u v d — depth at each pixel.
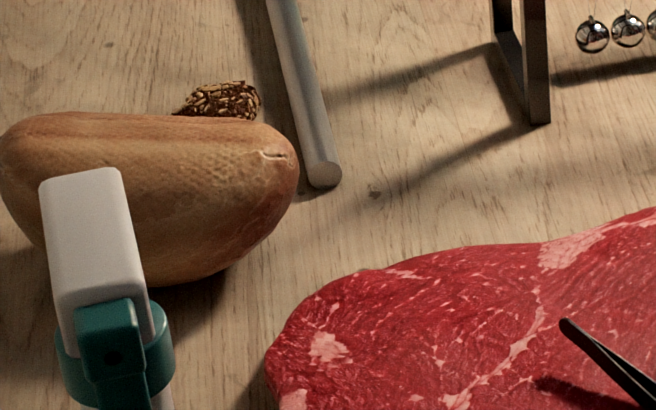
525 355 0.842
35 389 0.887
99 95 1.111
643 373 0.803
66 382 0.545
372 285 0.896
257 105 1.072
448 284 0.892
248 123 0.924
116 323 0.475
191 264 0.904
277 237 0.970
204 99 1.061
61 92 1.119
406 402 0.822
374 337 0.863
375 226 0.969
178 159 0.900
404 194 0.990
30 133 0.920
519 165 1.002
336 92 1.085
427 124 1.046
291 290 0.931
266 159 0.899
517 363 0.838
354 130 1.049
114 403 0.504
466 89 1.072
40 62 1.153
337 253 0.952
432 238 0.955
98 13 1.198
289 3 1.136
